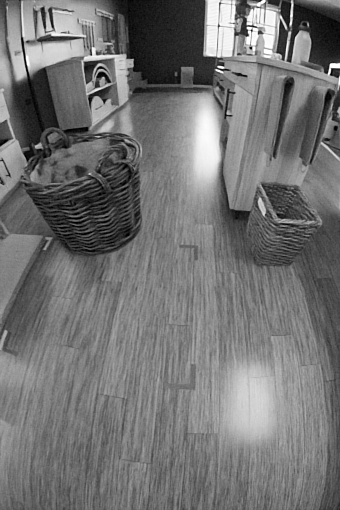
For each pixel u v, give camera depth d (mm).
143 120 2403
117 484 370
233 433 494
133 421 523
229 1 2852
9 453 361
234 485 369
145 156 1659
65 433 469
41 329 709
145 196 1274
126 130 2142
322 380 578
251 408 546
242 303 807
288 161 817
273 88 582
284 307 789
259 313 776
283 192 898
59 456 408
